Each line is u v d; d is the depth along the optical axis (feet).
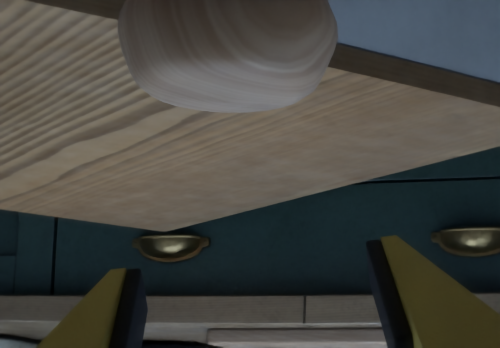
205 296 5.609
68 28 2.904
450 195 5.473
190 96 0.839
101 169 4.419
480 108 3.453
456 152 3.974
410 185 5.541
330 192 5.655
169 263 5.838
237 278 5.714
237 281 5.711
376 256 0.514
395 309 0.459
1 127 3.864
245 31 0.782
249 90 0.822
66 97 3.499
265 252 5.696
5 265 6.120
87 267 5.971
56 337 0.458
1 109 3.649
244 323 5.526
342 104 3.472
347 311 5.382
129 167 4.370
